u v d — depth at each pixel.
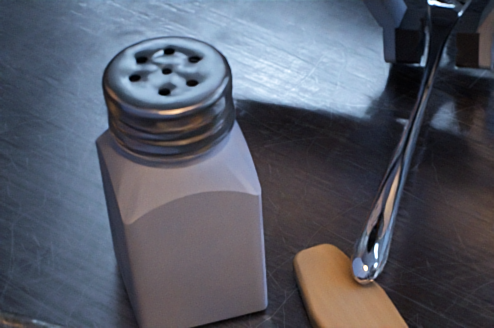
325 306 0.487
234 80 0.583
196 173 0.443
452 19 0.574
